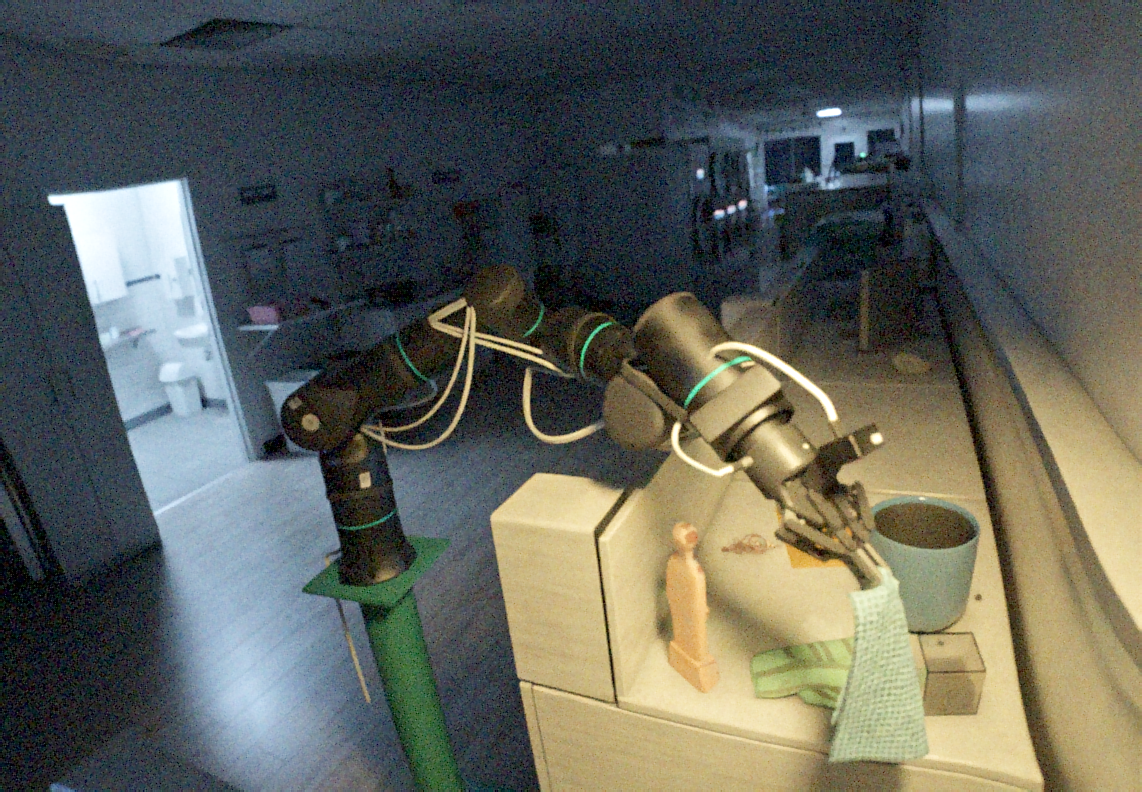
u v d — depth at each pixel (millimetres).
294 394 1094
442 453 4407
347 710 2217
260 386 4704
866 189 5489
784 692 852
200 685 2364
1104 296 962
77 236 5024
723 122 10314
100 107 3482
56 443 2994
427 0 3613
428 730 1418
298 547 3382
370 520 1246
